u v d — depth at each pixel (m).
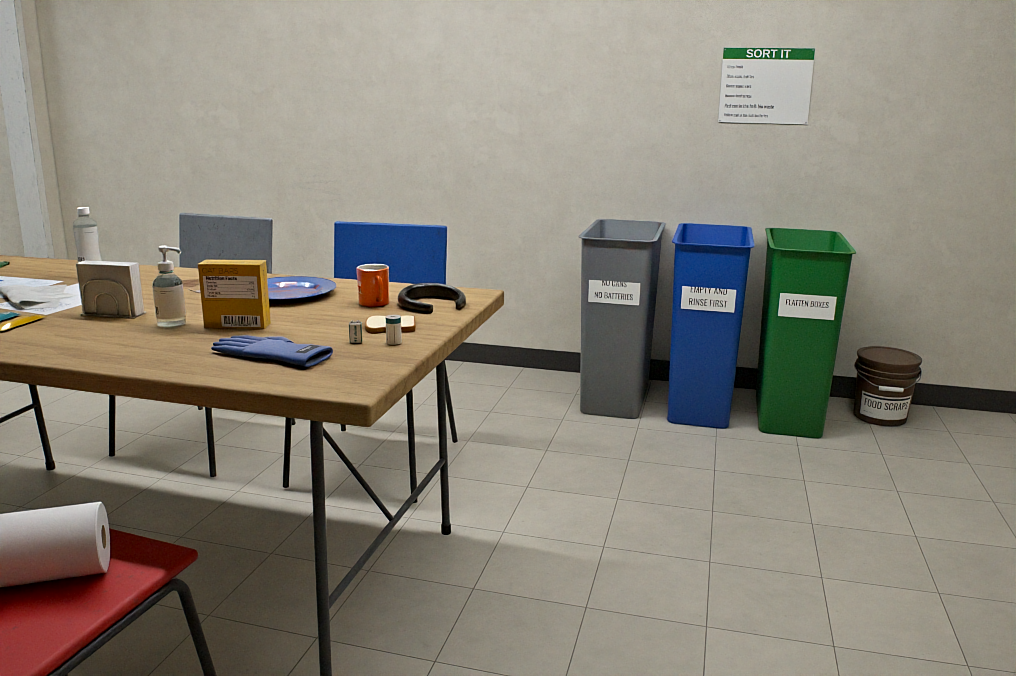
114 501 2.575
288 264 4.089
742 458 2.937
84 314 1.929
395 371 1.564
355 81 3.731
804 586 2.162
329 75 3.756
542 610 2.059
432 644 1.925
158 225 4.233
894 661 1.864
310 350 1.596
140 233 4.277
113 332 1.798
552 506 2.585
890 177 3.246
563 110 3.519
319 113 3.821
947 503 2.608
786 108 3.275
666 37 3.326
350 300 2.095
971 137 3.126
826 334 2.979
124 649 1.882
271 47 3.793
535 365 3.882
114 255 4.361
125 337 1.762
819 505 2.597
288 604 2.069
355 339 1.732
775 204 3.394
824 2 3.134
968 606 2.068
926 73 3.107
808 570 2.236
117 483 2.696
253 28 3.790
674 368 3.175
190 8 3.847
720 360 3.115
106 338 1.754
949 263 3.274
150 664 1.835
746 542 2.380
